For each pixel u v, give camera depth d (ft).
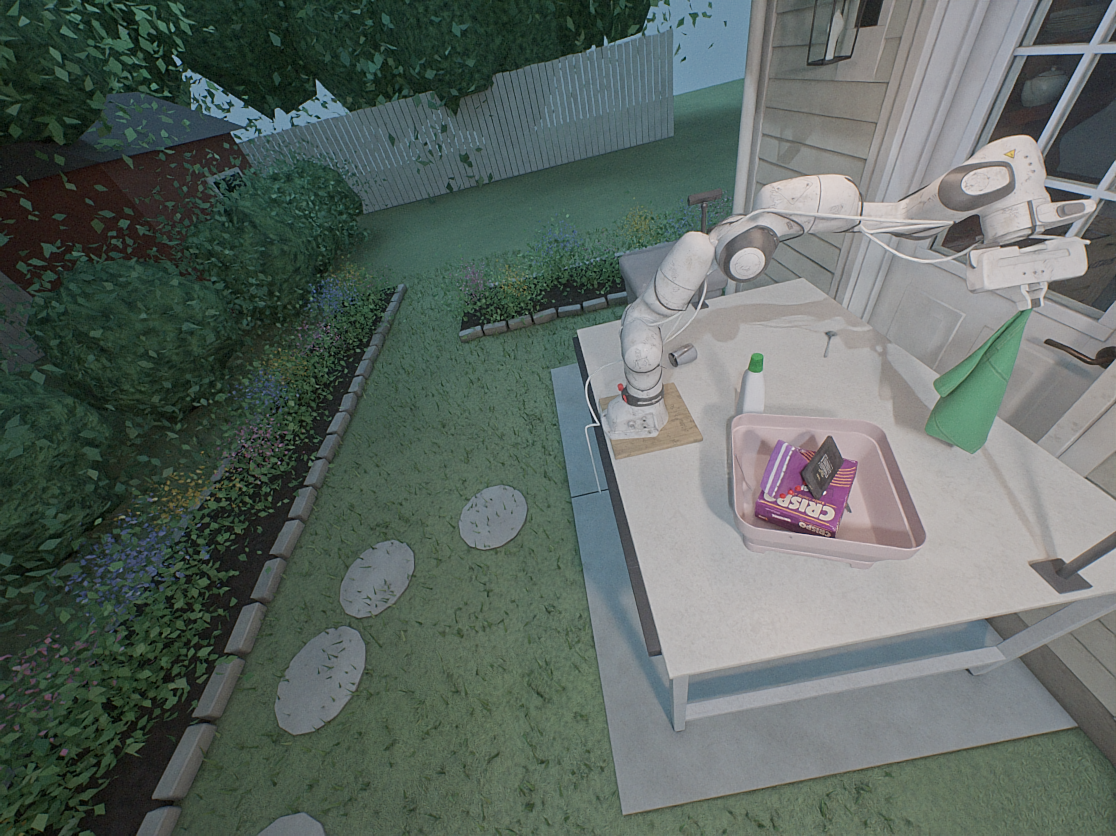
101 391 9.363
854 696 4.351
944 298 4.623
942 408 3.033
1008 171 2.291
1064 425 3.362
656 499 3.580
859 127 4.779
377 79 29.788
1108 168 7.670
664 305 3.134
